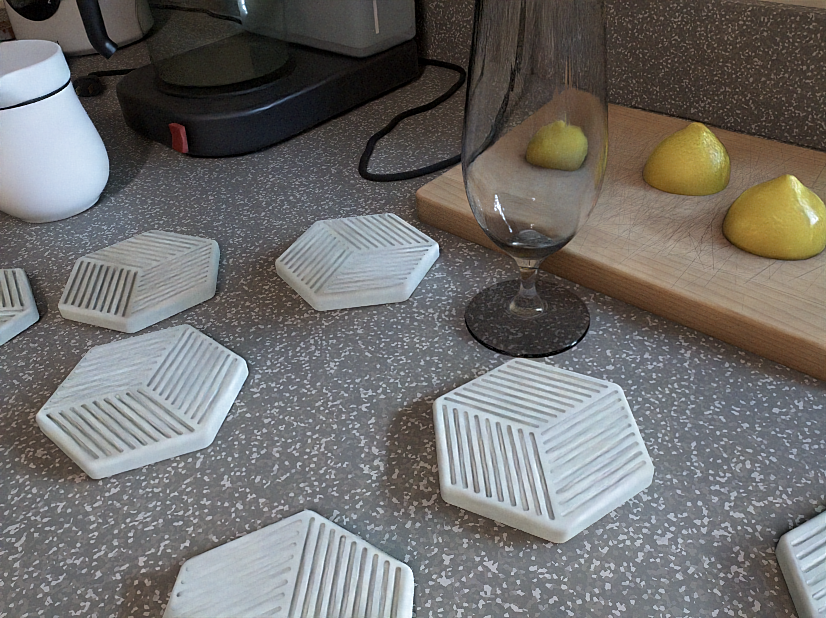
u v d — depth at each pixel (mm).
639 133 559
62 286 477
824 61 532
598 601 278
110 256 483
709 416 351
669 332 402
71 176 525
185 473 342
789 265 409
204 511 324
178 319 440
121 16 871
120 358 396
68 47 856
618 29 626
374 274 445
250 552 293
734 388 365
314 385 386
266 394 382
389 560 285
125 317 426
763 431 341
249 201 556
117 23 869
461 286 449
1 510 332
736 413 351
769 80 564
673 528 302
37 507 332
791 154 516
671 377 374
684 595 278
